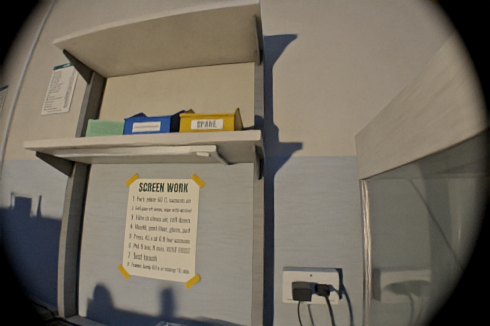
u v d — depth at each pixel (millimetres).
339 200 518
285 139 572
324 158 545
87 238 605
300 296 414
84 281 577
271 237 525
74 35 518
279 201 541
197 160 552
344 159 537
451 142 191
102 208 617
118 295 553
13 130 765
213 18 480
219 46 573
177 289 533
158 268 551
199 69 664
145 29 510
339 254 491
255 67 573
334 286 447
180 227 566
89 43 546
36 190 676
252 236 533
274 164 563
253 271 465
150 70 680
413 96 254
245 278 514
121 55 604
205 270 533
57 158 553
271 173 559
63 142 443
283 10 664
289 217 529
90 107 658
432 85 215
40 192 671
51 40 843
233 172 576
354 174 525
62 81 759
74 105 724
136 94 684
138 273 557
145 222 584
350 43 602
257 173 477
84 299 565
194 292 525
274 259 513
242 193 560
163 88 671
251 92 618
